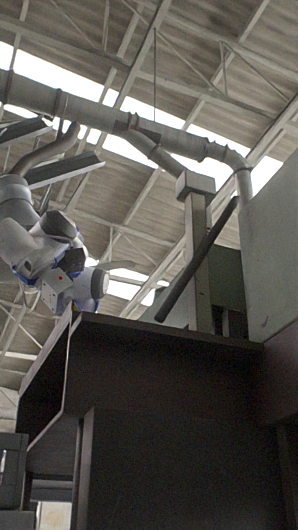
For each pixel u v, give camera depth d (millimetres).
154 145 3680
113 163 8415
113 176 8683
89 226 9821
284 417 1021
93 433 911
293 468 1009
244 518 952
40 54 6883
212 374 1145
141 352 1098
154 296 2155
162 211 9300
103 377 1036
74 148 8222
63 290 1216
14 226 1287
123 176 8627
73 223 1376
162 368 1100
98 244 10207
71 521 909
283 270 1126
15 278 2459
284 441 1037
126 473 902
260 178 8389
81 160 2876
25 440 888
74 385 1003
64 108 3498
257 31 6351
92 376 1027
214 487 956
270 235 1204
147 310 1683
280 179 1214
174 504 911
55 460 1301
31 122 2902
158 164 3704
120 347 1083
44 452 1227
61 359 1251
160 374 1092
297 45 6492
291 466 1009
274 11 6173
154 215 9410
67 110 3511
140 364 1083
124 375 1057
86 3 6289
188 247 1266
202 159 3903
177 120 7614
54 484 1725
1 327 13565
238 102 5770
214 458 983
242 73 6889
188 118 7439
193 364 1137
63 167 2800
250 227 1298
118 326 1010
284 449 1032
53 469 1391
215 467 975
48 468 1380
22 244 1266
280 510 989
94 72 7076
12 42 6773
